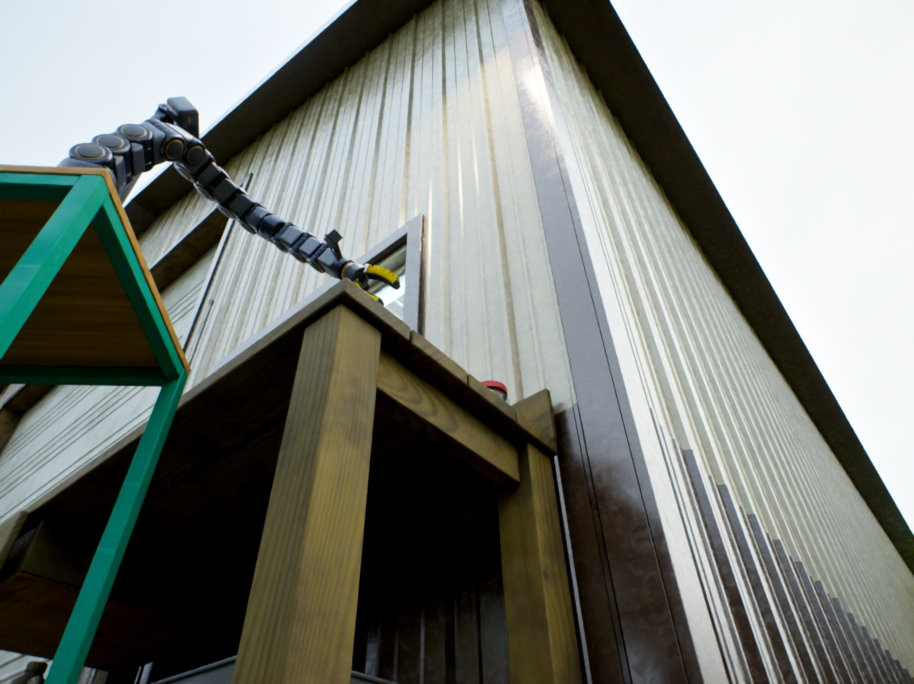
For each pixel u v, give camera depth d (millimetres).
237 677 614
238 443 1196
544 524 1115
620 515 1112
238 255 3739
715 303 3943
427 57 3373
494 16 3018
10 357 942
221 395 1083
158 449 883
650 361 1639
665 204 4299
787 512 2360
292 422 821
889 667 2638
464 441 1070
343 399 821
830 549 2949
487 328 1703
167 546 1535
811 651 1633
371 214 2704
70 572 1368
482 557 1295
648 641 965
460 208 2179
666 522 1075
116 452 1209
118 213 755
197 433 1166
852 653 2021
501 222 1950
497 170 2160
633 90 4058
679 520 1142
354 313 933
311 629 620
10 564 1357
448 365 1062
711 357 2669
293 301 2748
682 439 1524
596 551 1130
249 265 3489
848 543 3771
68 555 1380
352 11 4069
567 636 1005
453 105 2752
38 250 618
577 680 970
